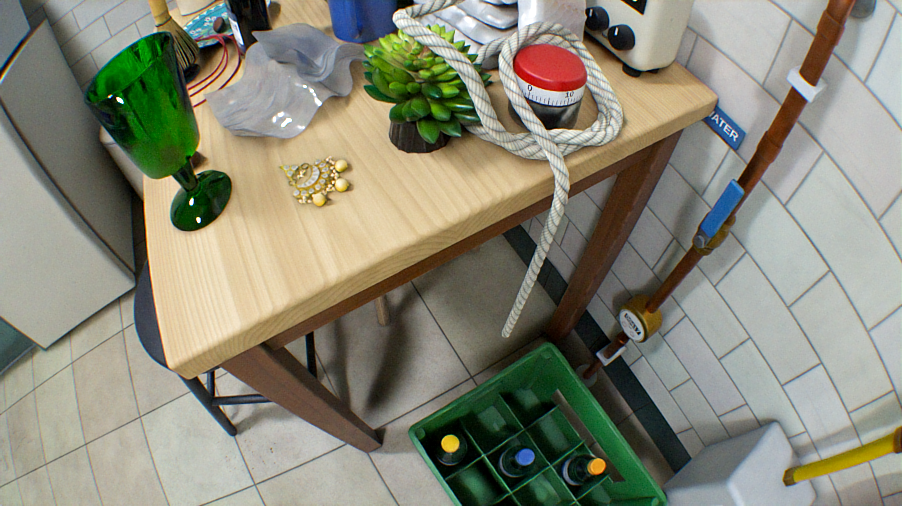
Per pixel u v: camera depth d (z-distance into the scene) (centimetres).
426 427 71.8
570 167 33.6
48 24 65.0
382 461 88.8
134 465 81.3
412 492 85.0
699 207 52.2
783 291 42.2
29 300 76.6
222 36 45.9
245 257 29.0
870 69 19.4
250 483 83.7
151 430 87.7
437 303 109.4
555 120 33.2
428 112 28.0
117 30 90.8
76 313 94.4
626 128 35.9
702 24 37.1
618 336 76.7
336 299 29.9
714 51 37.8
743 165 41.9
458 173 32.7
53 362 93.7
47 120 67.3
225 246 29.5
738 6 31.1
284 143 34.9
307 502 82.5
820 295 36.0
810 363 39.7
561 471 80.2
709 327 59.1
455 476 86.1
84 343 99.0
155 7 32.2
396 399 96.6
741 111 38.5
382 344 103.7
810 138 30.8
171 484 80.5
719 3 33.2
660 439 85.5
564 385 77.3
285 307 27.3
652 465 85.8
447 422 79.7
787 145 34.3
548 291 109.5
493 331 105.4
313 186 32.2
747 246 46.2
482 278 113.0
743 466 44.4
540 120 33.4
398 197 31.6
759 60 32.6
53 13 66.0
